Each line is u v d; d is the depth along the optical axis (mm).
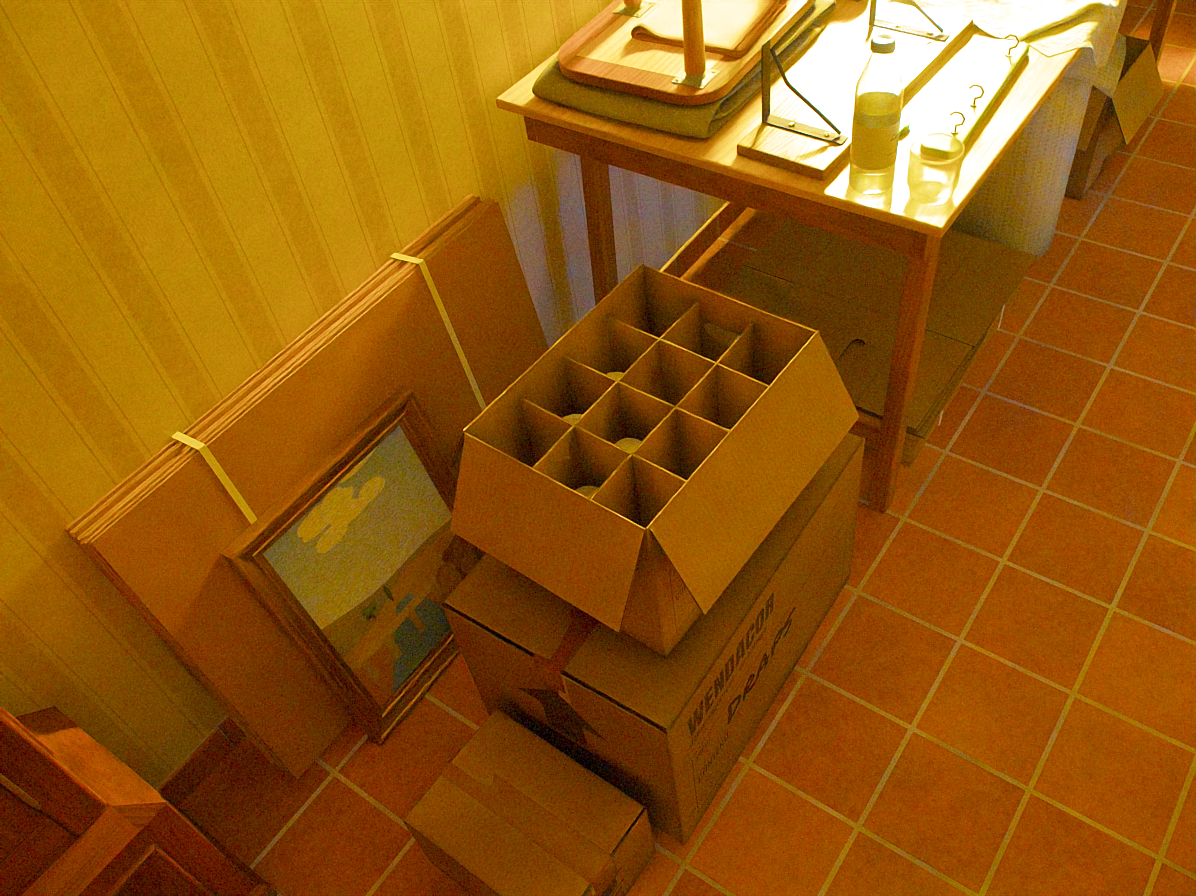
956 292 2265
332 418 1622
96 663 1528
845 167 1508
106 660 1542
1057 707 1733
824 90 1620
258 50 1364
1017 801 1637
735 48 1633
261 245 1488
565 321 2234
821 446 1396
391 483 1736
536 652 1450
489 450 1320
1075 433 2118
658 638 1387
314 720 1771
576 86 1689
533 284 2083
